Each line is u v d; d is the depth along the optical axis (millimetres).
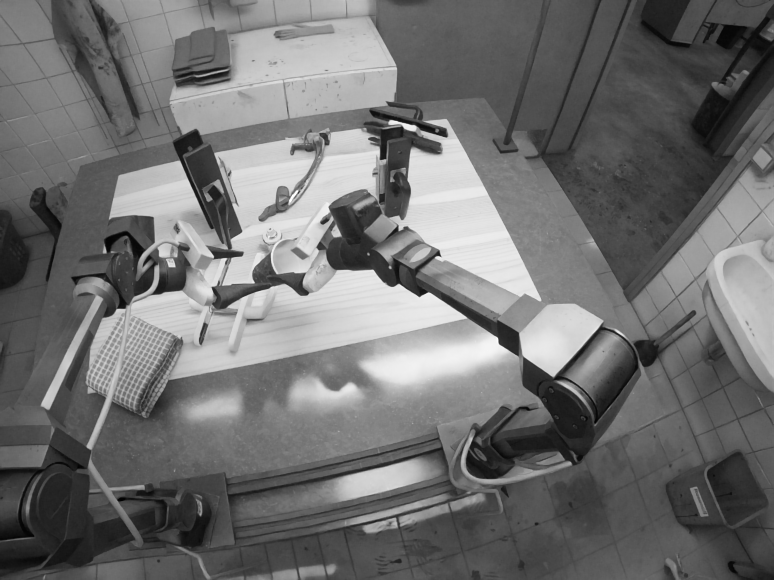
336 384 787
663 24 3917
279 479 658
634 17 4338
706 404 1507
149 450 685
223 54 1265
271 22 1523
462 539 1373
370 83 1393
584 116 2342
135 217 492
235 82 1289
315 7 1520
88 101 1461
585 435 330
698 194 2483
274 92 1320
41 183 1748
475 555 1340
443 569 1310
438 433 712
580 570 1300
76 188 1035
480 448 562
